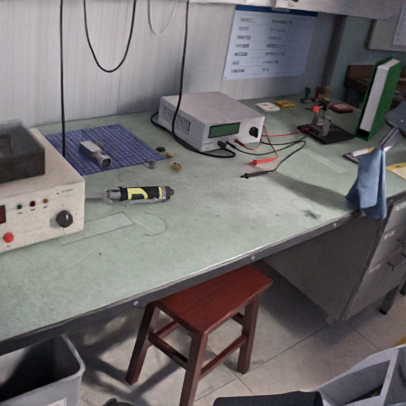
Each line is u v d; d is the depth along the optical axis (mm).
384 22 2080
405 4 2111
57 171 871
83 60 1325
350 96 2186
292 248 1806
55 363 1374
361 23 2033
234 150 1375
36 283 786
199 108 1358
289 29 1764
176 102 1374
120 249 905
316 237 1697
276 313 1950
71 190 852
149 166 1048
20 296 753
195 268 890
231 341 1781
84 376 1534
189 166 1245
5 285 768
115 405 472
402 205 1455
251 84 1800
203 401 1523
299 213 1123
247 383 1614
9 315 712
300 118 1716
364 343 1856
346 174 1358
